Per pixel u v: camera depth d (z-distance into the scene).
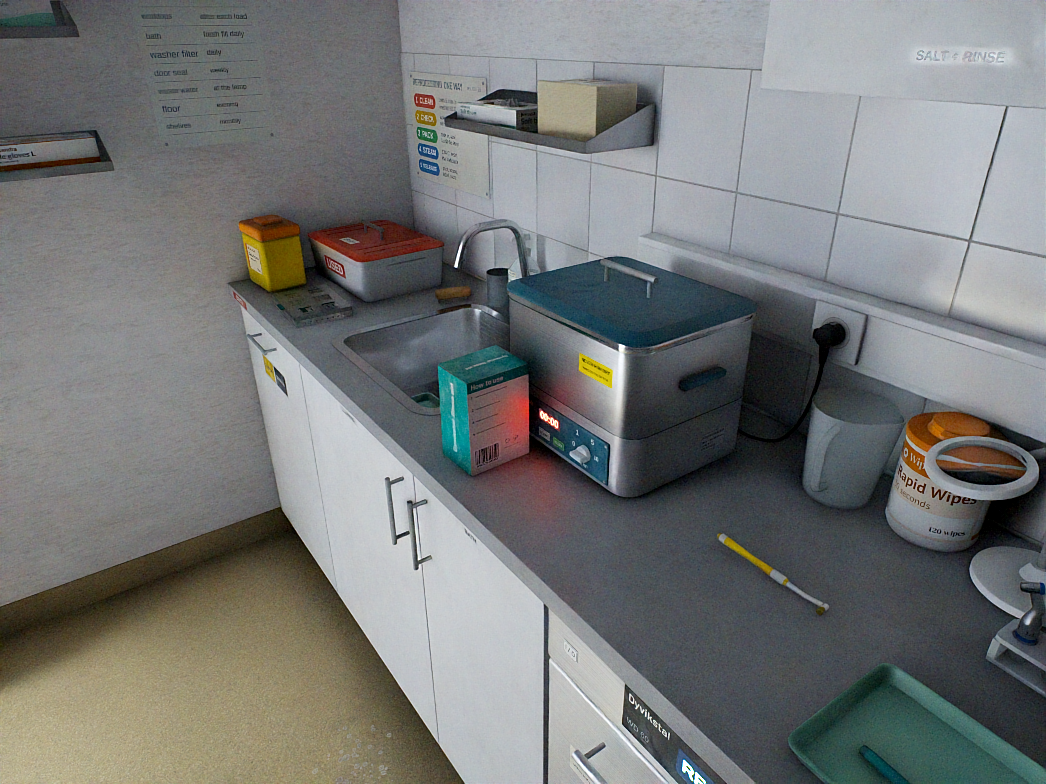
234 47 1.868
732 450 1.203
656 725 0.845
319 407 1.696
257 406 2.276
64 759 1.727
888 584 0.937
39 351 1.870
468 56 1.834
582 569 0.970
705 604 0.909
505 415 1.167
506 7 1.666
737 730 0.747
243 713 1.837
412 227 2.359
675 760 0.832
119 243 1.884
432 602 1.403
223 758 1.724
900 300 1.075
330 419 1.647
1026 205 0.907
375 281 1.895
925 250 1.025
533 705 1.134
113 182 1.826
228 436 2.257
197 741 1.766
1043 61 0.591
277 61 1.942
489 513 1.083
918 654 0.833
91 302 1.897
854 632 0.864
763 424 1.312
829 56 0.736
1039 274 0.916
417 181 2.249
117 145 1.802
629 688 0.873
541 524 1.058
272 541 2.449
